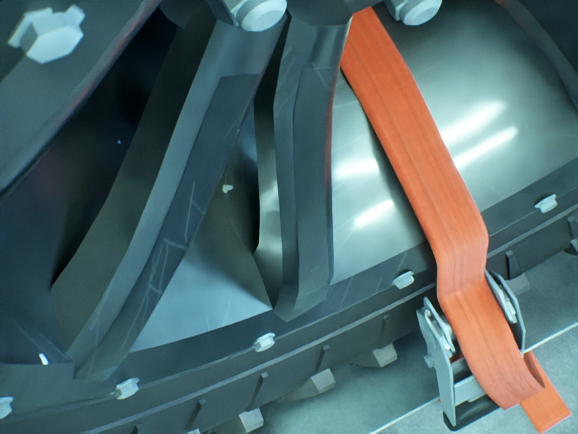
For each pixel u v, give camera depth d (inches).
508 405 22.77
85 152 15.09
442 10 18.22
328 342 20.33
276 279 17.08
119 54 9.66
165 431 19.00
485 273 19.90
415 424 28.13
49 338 13.92
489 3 17.98
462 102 18.36
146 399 17.47
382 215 18.43
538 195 18.72
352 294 18.30
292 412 24.52
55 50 5.96
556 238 21.35
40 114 9.01
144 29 17.45
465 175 18.62
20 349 13.20
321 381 21.03
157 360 15.89
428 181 18.05
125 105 16.35
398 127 17.99
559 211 20.48
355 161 18.20
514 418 28.15
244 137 17.27
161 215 14.06
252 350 18.16
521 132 18.53
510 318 19.84
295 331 18.59
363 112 18.02
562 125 18.38
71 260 14.27
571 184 18.73
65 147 14.76
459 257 18.47
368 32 18.23
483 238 18.35
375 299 19.70
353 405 24.55
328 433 24.40
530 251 21.35
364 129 18.11
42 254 14.18
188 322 16.34
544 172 18.49
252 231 17.49
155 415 18.16
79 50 9.33
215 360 16.98
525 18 16.08
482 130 18.59
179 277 16.52
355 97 18.02
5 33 5.84
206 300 16.70
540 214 20.09
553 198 18.76
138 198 13.99
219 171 14.50
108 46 9.41
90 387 14.81
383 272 18.42
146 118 13.98
